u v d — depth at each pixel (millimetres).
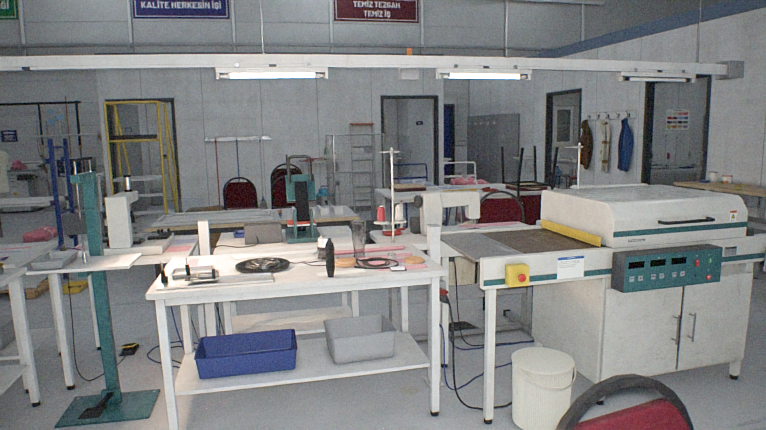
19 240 5418
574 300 2881
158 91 8665
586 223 2800
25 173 10442
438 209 3570
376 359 2833
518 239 2922
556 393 2447
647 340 2723
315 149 9402
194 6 11394
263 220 5286
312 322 3410
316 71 2958
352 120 9474
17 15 10615
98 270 2468
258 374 2674
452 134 13203
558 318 3055
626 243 2609
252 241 3216
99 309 2758
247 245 3193
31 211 10592
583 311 2800
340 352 2764
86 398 2870
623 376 1112
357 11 12206
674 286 2597
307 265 2682
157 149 11669
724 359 2873
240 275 2440
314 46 11987
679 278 2596
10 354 2924
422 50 12629
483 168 11337
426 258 2779
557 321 3068
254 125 9102
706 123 6004
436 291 2574
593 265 2583
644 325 2703
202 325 3709
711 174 5774
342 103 9388
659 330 2731
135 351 3530
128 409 2755
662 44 6623
